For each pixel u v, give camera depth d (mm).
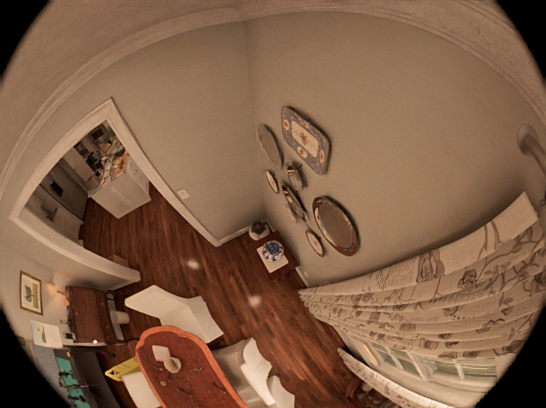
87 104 410
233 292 1906
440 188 239
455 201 207
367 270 615
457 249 151
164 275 1985
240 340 1522
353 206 567
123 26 177
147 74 538
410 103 232
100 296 1136
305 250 1352
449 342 122
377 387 515
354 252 626
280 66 556
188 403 518
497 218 77
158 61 523
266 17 428
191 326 1251
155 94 642
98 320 848
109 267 1352
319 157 610
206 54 629
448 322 145
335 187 626
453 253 157
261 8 384
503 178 87
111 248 2148
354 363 919
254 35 568
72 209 2061
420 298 216
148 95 622
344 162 519
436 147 219
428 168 255
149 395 436
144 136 768
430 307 189
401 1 90
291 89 581
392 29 161
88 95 385
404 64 194
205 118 923
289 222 1431
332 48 319
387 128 317
